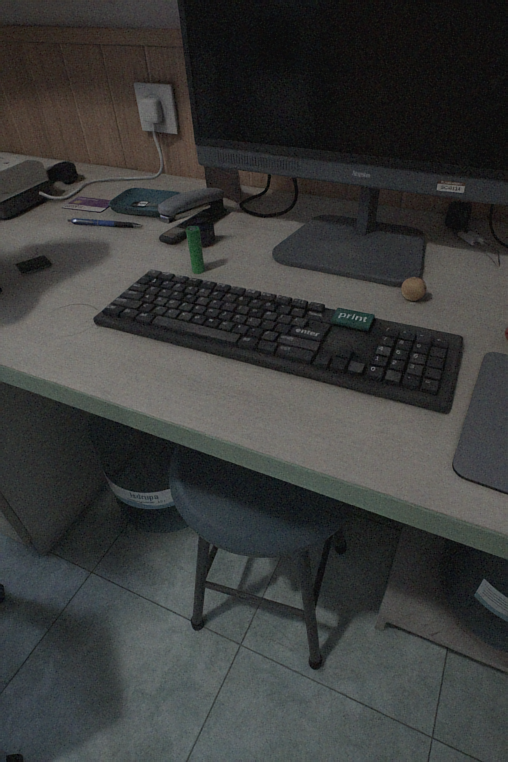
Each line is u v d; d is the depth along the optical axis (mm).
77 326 603
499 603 790
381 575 1121
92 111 994
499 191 602
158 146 949
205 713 927
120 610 1077
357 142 634
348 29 560
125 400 501
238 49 623
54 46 938
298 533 692
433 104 572
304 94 624
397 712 920
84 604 1089
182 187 950
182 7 618
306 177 695
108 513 1265
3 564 1166
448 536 404
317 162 674
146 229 810
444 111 571
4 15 950
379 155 633
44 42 943
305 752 878
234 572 1136
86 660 1002
